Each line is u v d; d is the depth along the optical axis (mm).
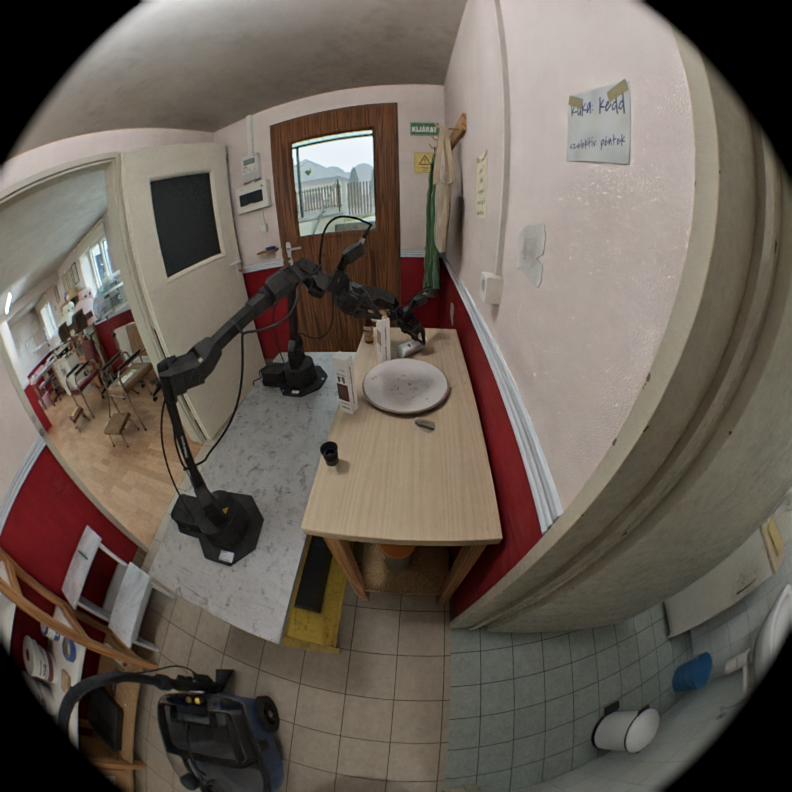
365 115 1139
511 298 514
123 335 2187
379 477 590
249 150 1241
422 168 1391
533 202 345
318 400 972
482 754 417
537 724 468
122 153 446
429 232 1402
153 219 864
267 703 545
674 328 117
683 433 156
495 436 634
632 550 275
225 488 673
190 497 579
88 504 639
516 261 462
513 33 149
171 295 1187
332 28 367
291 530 593
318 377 1069
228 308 1740
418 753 459
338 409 767
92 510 659
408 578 928
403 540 480
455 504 532
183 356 397
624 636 638
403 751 470
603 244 198
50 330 2204
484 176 591
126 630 470
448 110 970
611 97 83
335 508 531
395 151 1308
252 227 1666
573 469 284
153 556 993
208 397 1668
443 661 780
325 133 1215
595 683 521
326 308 2063
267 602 451
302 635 759
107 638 427
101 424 1849
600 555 343
